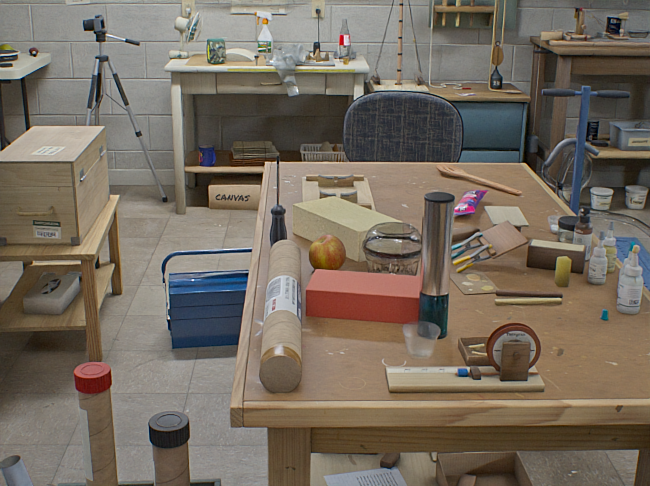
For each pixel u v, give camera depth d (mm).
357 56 4771
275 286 1518
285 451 1328
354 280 1567
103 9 4839
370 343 1443
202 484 1660
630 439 1353
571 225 1847
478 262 1804
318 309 1534
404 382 1294
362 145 3007
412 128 2959
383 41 4935
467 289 1661
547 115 5092
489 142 4672
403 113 2953
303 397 1273
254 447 2546
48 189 2890
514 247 1715
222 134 5078
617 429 1347
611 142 4826
